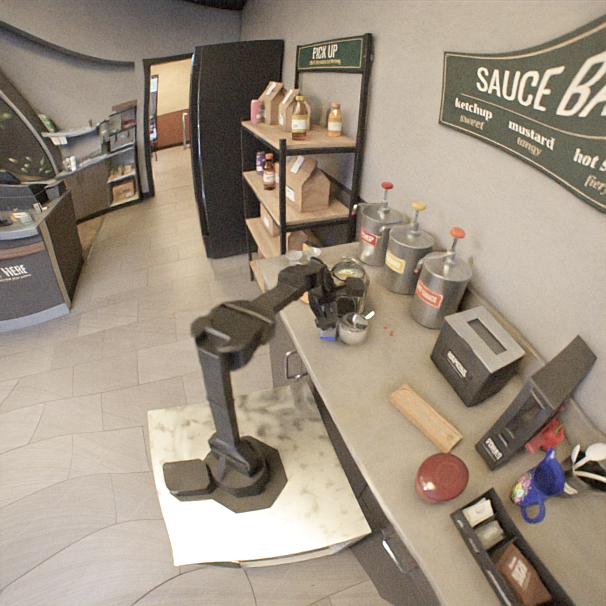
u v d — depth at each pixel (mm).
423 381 808
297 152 1236
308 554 1002
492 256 868
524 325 800
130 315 2224
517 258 779
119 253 2907
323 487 673
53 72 2623
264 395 868
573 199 535
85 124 2985
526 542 397
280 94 1555
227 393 469
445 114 839
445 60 712
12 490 1095
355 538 600
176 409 803
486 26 559
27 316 1904
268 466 699
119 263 2767
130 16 2435
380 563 734
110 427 1477
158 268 2715
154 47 2633
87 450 1290
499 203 789
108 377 1756
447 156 921
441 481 509
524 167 659
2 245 1538
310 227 1495
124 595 865
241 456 552
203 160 2223
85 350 1894
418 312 963
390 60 967
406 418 721
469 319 768
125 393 1690
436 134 930
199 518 569
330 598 892
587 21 435
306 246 1771
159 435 732
